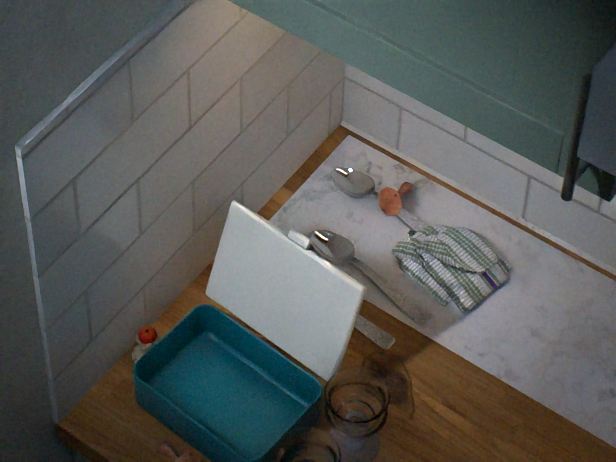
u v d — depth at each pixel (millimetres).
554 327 2328
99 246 2110
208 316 2290
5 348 2047
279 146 2421
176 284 2338
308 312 2182
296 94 2393
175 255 2297
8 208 1918
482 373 2281
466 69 1842
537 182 2383
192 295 2362
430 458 2197
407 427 2227
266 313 2223
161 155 2142
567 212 2381
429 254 2361
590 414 2239
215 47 2136
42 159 1914
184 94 2122
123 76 1981
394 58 1890
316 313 2175
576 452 2203
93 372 2245
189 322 2276
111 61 1950
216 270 2256
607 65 1534
